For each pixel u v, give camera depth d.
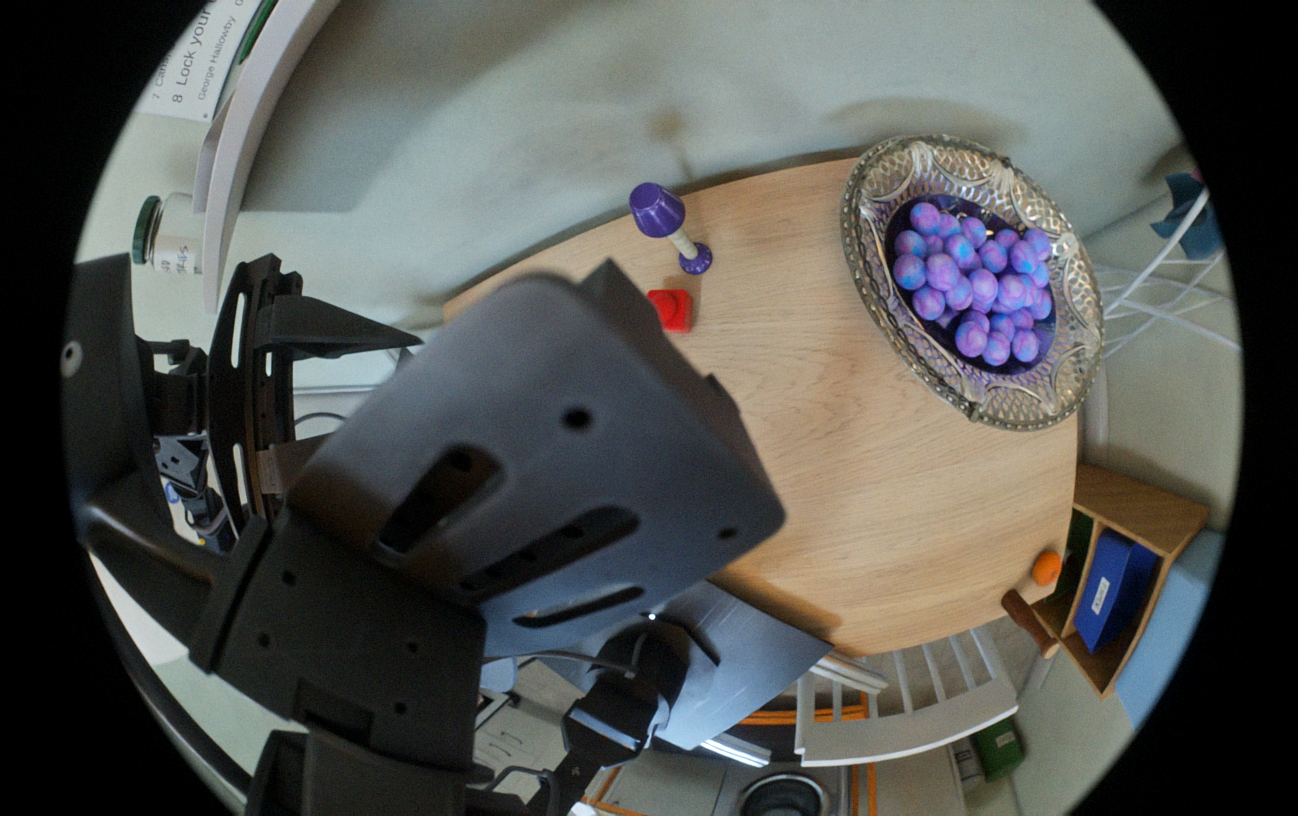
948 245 0.231
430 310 0.627
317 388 0.876
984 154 0.174
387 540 0.064
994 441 0.268
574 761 0.214
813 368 0.352
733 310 0.381
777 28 0.154
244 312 0.083
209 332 0.252
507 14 0.118
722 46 0.180
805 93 0.233
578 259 0.451
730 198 0.373
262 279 0.084
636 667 0.324
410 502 0.053
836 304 0.339
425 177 0.265
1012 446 0.257
